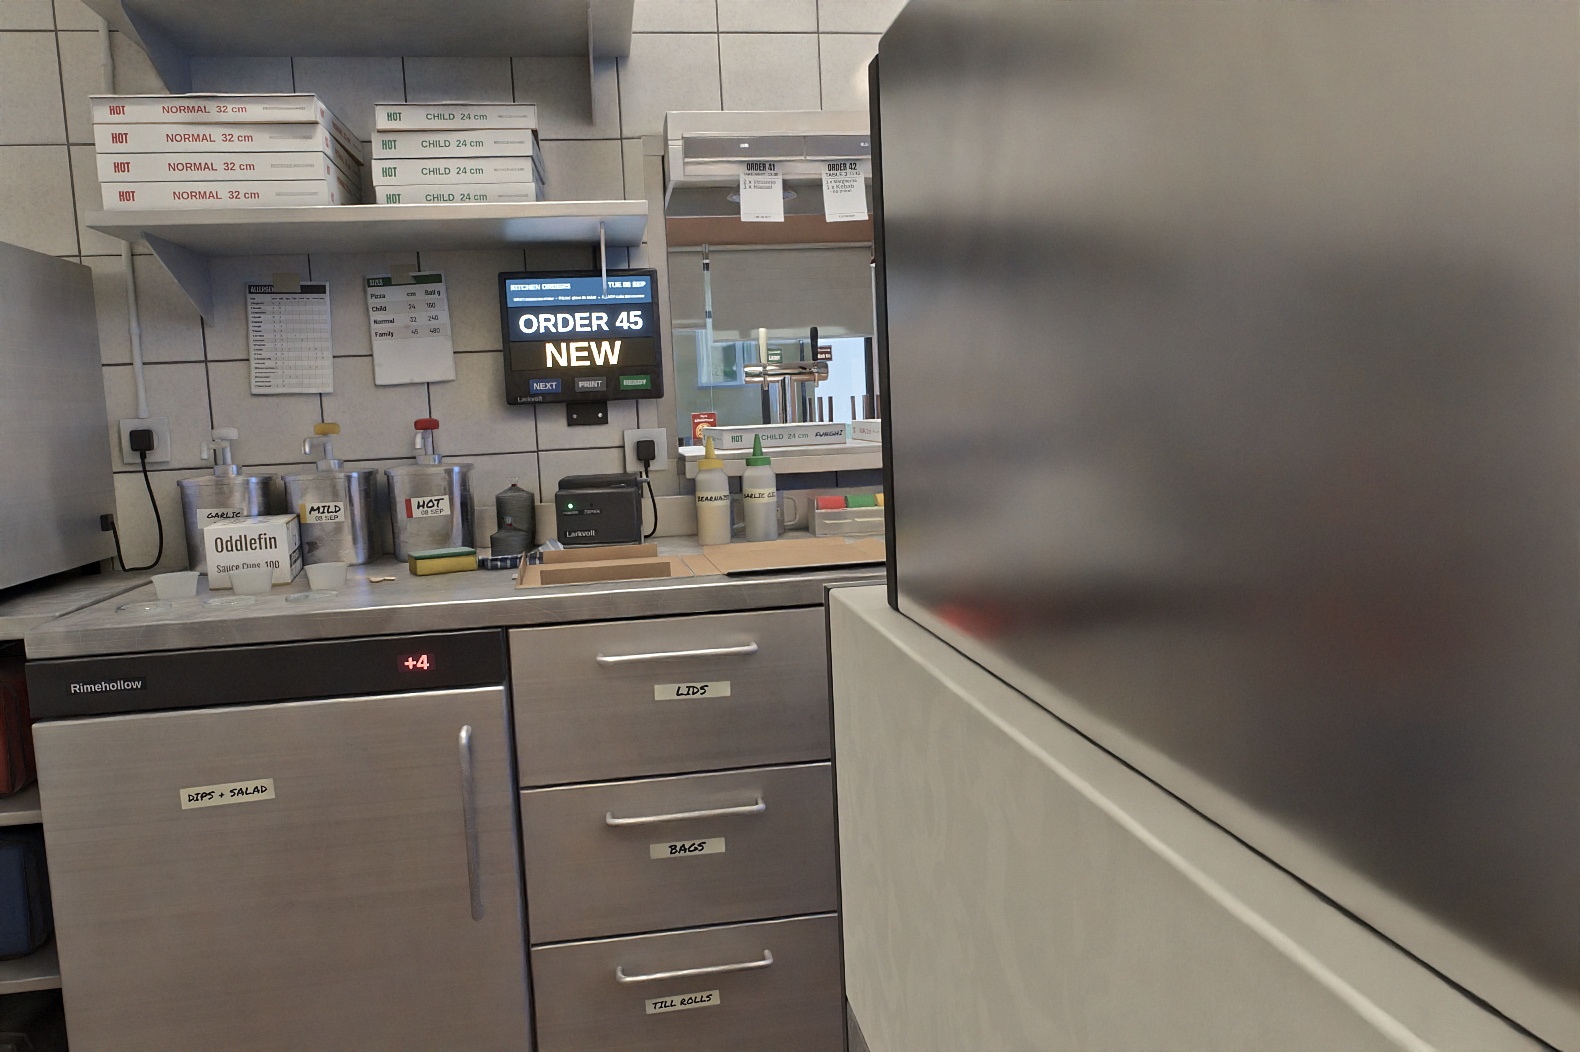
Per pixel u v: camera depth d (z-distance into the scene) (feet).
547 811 5.538
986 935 1.037
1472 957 0.496
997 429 1.054
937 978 1.216
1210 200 0.668
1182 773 0.744
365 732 5.291
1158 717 0.773
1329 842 0.592
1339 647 0.574
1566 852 0.443
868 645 1.451
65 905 5.160
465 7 6.400
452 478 6.875
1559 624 0.439
